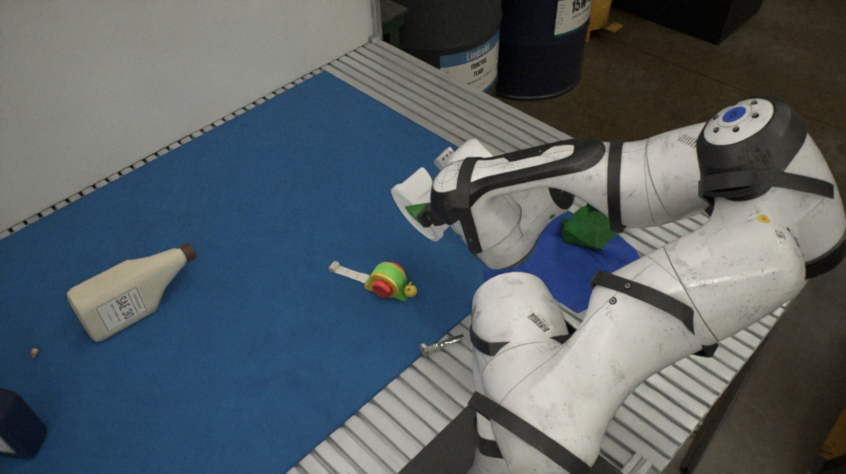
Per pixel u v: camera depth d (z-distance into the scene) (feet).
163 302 4.344
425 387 3.876
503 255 3.220
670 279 2.177
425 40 8.320
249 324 4.209
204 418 3.763
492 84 9.370
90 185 5.148
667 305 2.145
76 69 4.637
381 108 5.777
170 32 5.004
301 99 5.892
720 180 2.193
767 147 2.126
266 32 5.624
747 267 2.090
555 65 10.551
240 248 4.663
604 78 11.341
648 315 2.187
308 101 5.869
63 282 4.478
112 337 4.159
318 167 5.249
